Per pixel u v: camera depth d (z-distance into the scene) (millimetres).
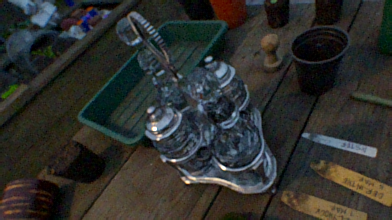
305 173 300
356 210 255
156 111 234
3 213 340
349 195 268
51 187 402
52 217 405
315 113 348
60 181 453
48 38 1893
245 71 459
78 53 1338
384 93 329
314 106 376
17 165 1268
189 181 320
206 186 338
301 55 365
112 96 520
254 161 232
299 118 352
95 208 384
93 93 1503
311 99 366
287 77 411
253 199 303
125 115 506
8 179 1253
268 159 300
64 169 364
